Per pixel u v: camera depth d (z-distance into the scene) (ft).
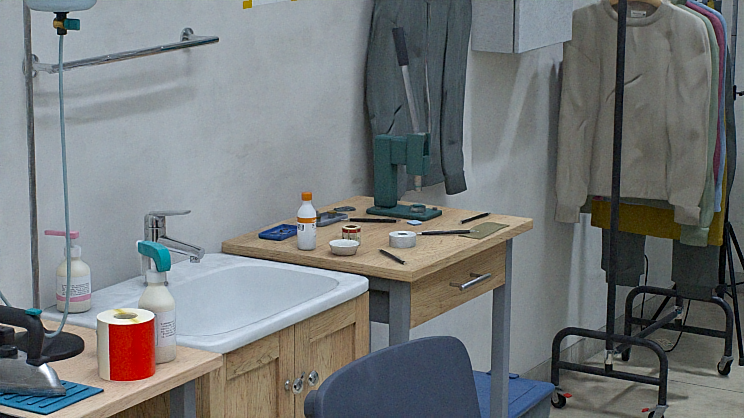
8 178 11.451
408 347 9.277
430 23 15.568
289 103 14.191
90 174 12.160
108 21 12.131
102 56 11.760
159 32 12.632
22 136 11.519
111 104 12.266
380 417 9.069
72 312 11.655
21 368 9.869
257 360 11.514
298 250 13.238
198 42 12.632
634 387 19.058
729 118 18.068
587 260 19.753
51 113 11.737
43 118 11.675
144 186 12.696
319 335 12.142
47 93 11.679
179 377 10.380
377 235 13.721
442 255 13.128
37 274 10.668
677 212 17.664
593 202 18.999
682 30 17.208
